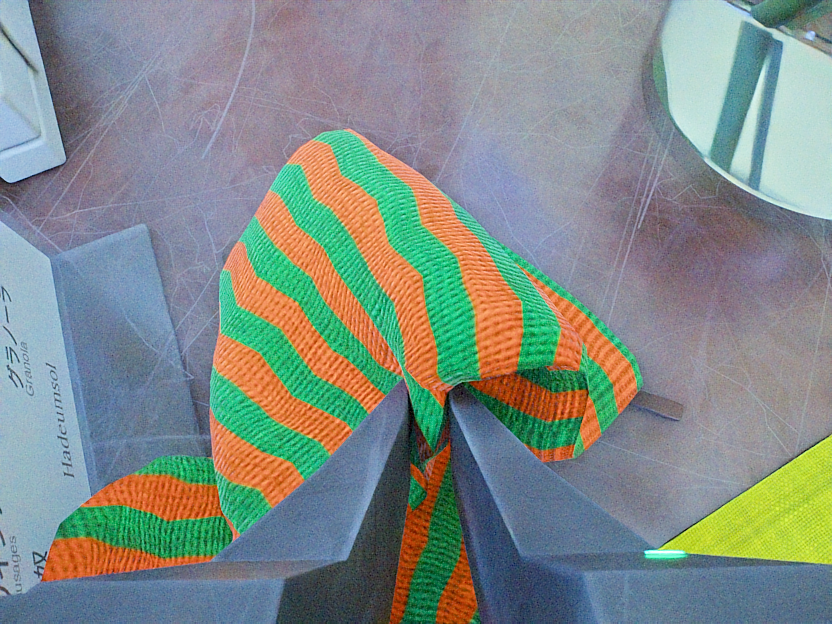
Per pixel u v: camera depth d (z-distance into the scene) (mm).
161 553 120
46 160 177
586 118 184
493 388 128
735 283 160
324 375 131
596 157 178
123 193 177
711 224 168
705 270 162
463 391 116
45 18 208
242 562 67
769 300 158
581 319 148
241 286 137
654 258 164
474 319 105
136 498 120
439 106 187
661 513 137
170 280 165
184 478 129
